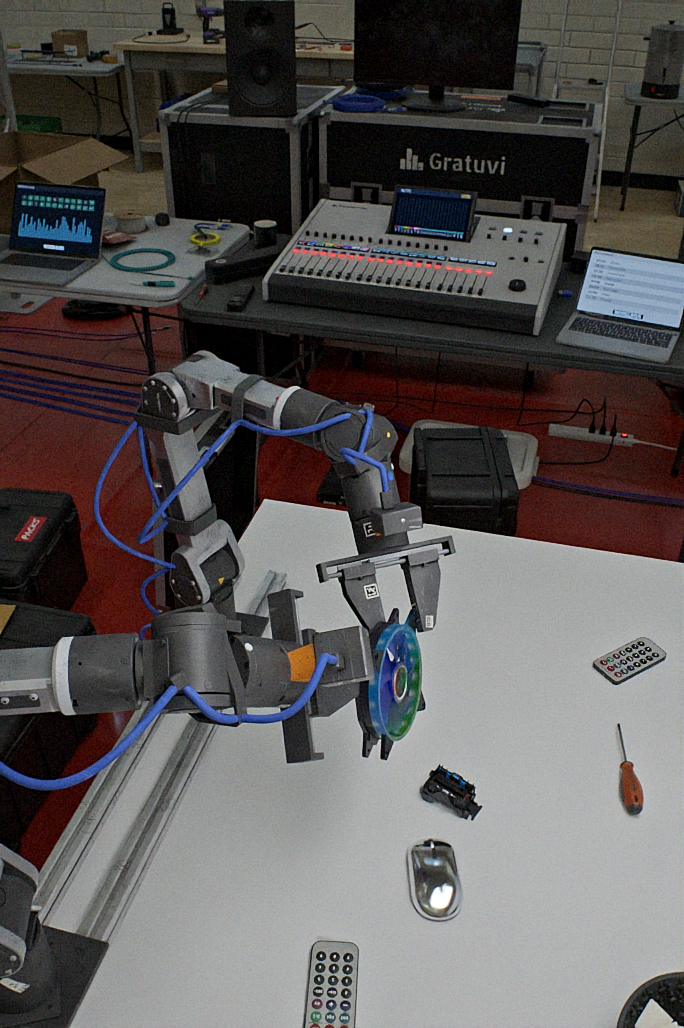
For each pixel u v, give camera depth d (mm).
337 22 6536
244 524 3089
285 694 754
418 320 2700
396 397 3880
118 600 2780
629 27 6099
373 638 921
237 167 3469
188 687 650
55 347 4273
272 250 3013
